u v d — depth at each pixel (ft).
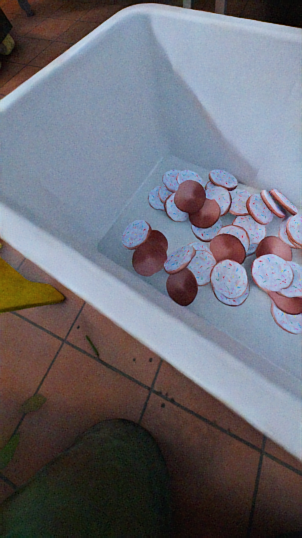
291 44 0.873
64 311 1.455
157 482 0.896
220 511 0.997
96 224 1.541
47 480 0.682
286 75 0.973
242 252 1.373
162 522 0.788
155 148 1.817
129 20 1.078
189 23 1.016
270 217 1.527
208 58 1.098
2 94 2.689
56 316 1.444
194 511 1.004
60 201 1.177
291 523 0.964
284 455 1.062
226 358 0.390
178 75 1.275
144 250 1.443
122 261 1.570
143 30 1.142
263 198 1.510
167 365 1.269
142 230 1.562
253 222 1.533
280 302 1.277
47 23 3.511
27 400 1.243
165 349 0.400
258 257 1.395
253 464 1.057
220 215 1.554
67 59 0.908
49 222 1.118
